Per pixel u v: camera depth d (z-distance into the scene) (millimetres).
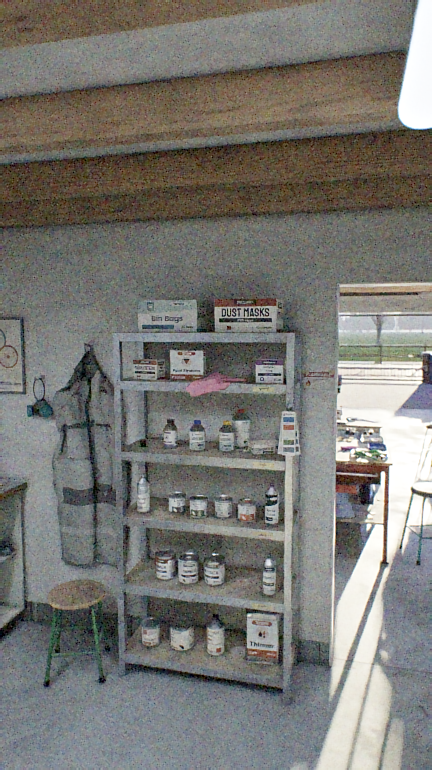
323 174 2084
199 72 1554
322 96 1494
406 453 7885
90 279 3051
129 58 1475
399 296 9881
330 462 2816
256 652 2747
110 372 3076
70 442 3025
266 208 2702
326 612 2899
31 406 3137
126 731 2453
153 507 2897
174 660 2774
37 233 3105
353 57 1466
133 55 1459
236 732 2446
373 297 10177
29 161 2378
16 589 3306
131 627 3199
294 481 2833
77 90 1671
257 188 2704
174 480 3043
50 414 3139
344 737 2418
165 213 2833
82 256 3050
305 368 2801
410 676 2839
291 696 2682
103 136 1662
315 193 2637
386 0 1220
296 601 2894
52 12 1031
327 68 1484
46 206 2997
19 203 3036
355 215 2669
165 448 2779
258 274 2815
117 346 2672
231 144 2156
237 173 2164
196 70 1543
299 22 1304
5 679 2818
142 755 2317
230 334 2525
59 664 2939
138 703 2634
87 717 2541
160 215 2841
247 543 2972
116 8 1000
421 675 2847
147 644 2881
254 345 2856
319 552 2877
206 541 3030
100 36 1366
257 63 1503
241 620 3024
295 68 1505
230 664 2741
